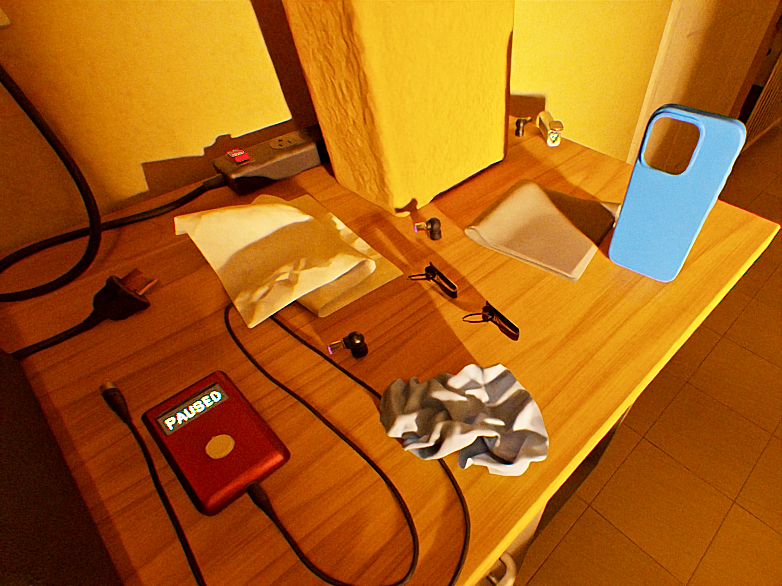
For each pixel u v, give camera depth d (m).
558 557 1.068
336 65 0.378
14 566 0.168
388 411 0.288
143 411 0.310
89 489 0.273
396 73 0.369
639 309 0.389
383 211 0.481
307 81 0.420
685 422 1.325
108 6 0.393
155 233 0.447
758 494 1.182
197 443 0.276
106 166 0.456
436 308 0.384
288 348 0.351
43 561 0.184
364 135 0.416
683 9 1.145
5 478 0.202
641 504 1.158
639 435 1.292
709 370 1.458
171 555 0.249
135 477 0.279
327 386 0.328
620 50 1.037
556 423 0.311
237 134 0.530
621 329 0.372
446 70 0.408
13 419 0.247
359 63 0.355
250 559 0.249
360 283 0.399
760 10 1.543
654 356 0.353
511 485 0.280
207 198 0.491
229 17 0.461
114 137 0.447
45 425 0.275
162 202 0.484
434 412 0.298
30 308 0.374
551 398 0.325
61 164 0.429
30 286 0.392
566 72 0.933
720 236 0.464
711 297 0.401
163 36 0.431
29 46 0.373
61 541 0.204
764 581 1.042
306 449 0.294
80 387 0.323
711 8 1.259
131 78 0.432
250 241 0.419
